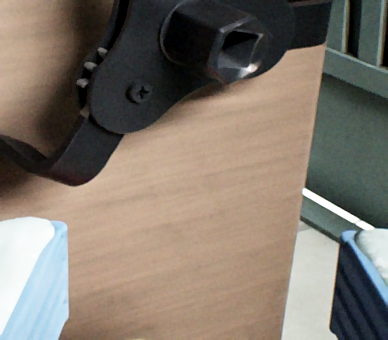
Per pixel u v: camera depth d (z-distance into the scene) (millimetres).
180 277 446
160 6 314
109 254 419
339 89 808
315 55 430
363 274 161
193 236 439
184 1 316
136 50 317
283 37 346
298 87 433
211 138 420
